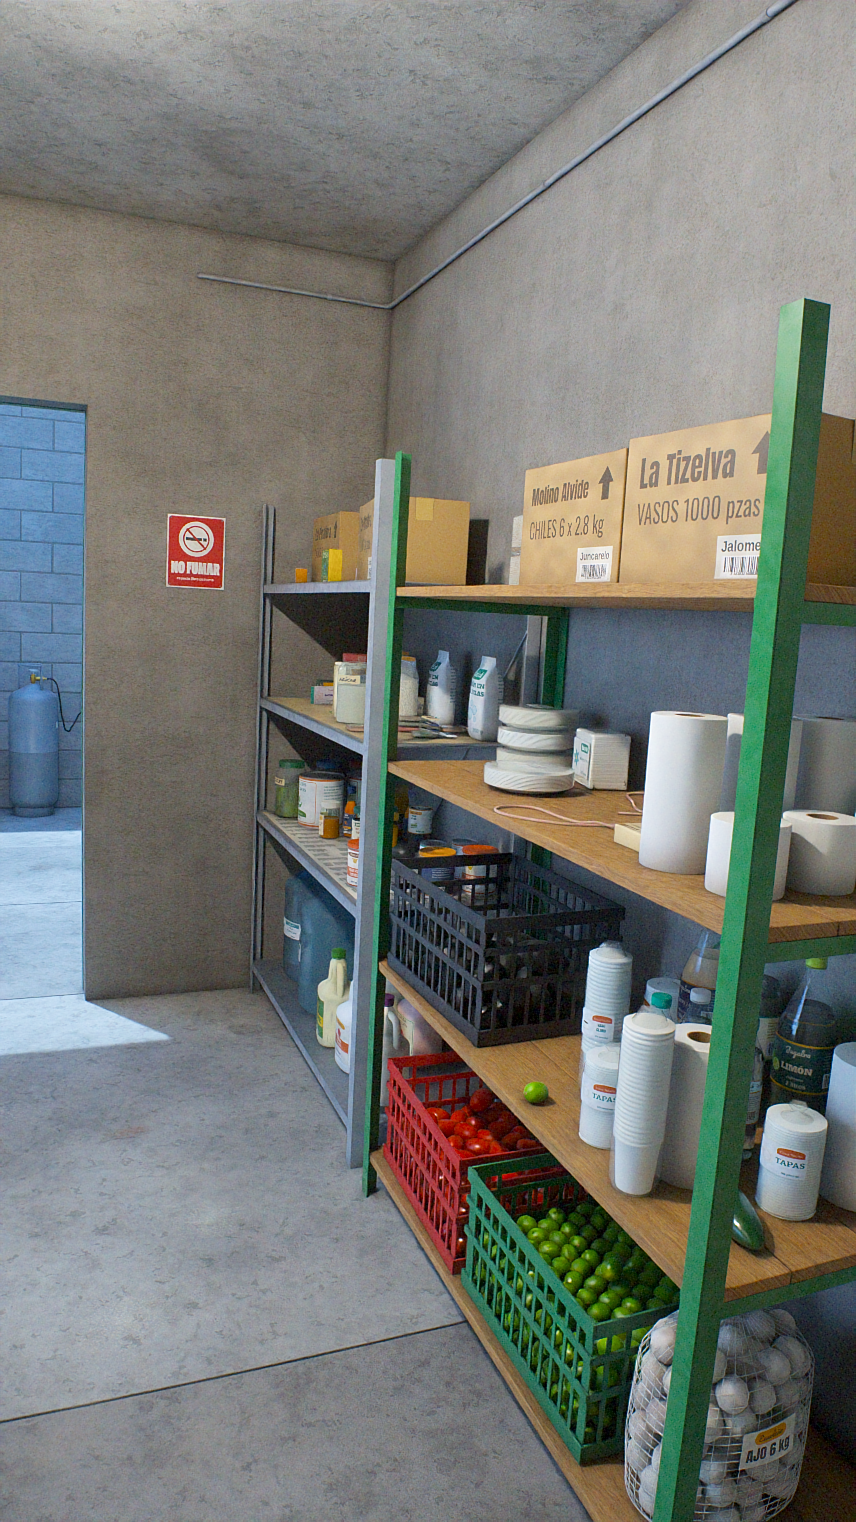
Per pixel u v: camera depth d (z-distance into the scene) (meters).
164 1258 2.174
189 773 3.585
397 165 2.764
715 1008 1.190
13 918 4.434
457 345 3.037
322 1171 2.566
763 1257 1.303
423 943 2.146
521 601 2.056
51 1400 1.748
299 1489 1.598
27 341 3.162
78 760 6.853
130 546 3.386
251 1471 1.628
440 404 3.167
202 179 2.914
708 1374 1.243
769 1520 1.445
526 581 1.982
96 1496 1.555
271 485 3.533
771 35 1.716
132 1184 2.450
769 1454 1.376
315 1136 2.738
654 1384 1.421
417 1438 1.720
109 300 3.234
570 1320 1.679
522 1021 2.002
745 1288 1.248
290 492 3.562
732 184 1.828
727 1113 1.180
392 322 3.585
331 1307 2.051
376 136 2.595
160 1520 1.521
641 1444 1.435
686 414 1.975
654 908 2.093
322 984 3.077
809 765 1.486
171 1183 2.467
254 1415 1.750
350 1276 2.155
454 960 2.070
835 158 1.586
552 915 1.938
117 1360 1.859
